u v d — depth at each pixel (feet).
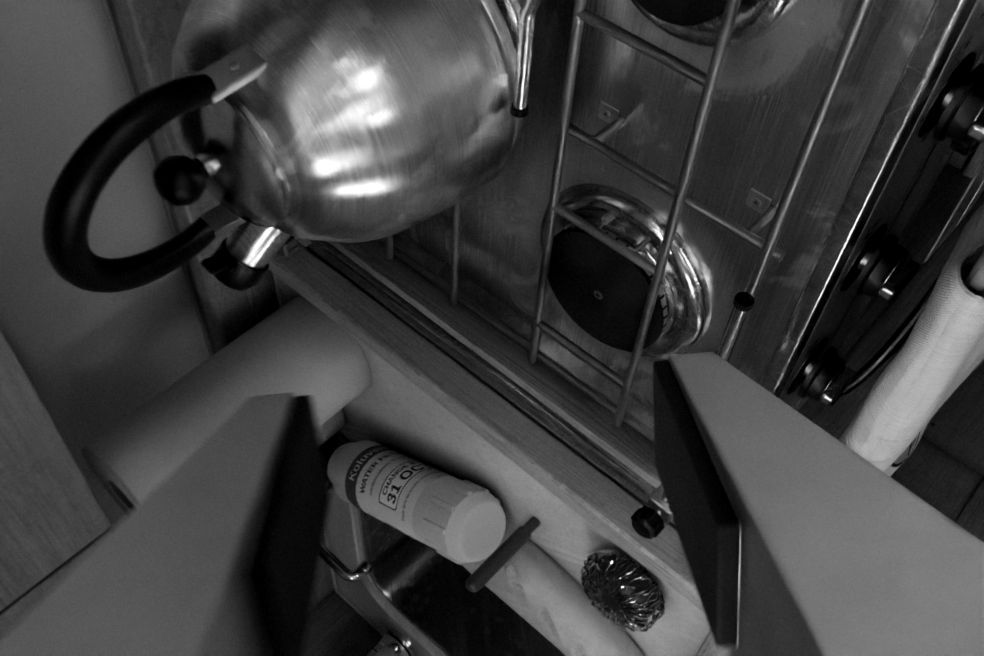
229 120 1.615
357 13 1.590
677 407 0.355
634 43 1.583
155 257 1.813
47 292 2.874
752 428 0.327
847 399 2.665
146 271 1.790
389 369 2.911
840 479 0.293
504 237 2.382
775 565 0.259
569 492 2.443
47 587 2.685
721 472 0.313
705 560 0.319
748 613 0.295
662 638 2.726
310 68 1.579
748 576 0.290
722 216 1.716
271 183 1.660
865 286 1.774
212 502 0.311
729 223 1.709
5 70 2.373
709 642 2.412
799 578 0.251
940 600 0.239
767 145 1.674
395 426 3.145
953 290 1.438
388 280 2.713
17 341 2.892
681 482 0.350
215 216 1.892
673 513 0.374
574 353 2.474
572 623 2.838
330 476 3.264
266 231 2.021
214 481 0.324
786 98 1.591
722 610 0.308
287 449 0.350
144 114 1.459
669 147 1.832
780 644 0.262
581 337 2.410
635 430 2.454
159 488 0.323
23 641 0.254
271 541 0.304
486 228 2.412
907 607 0.237
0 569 2.487
